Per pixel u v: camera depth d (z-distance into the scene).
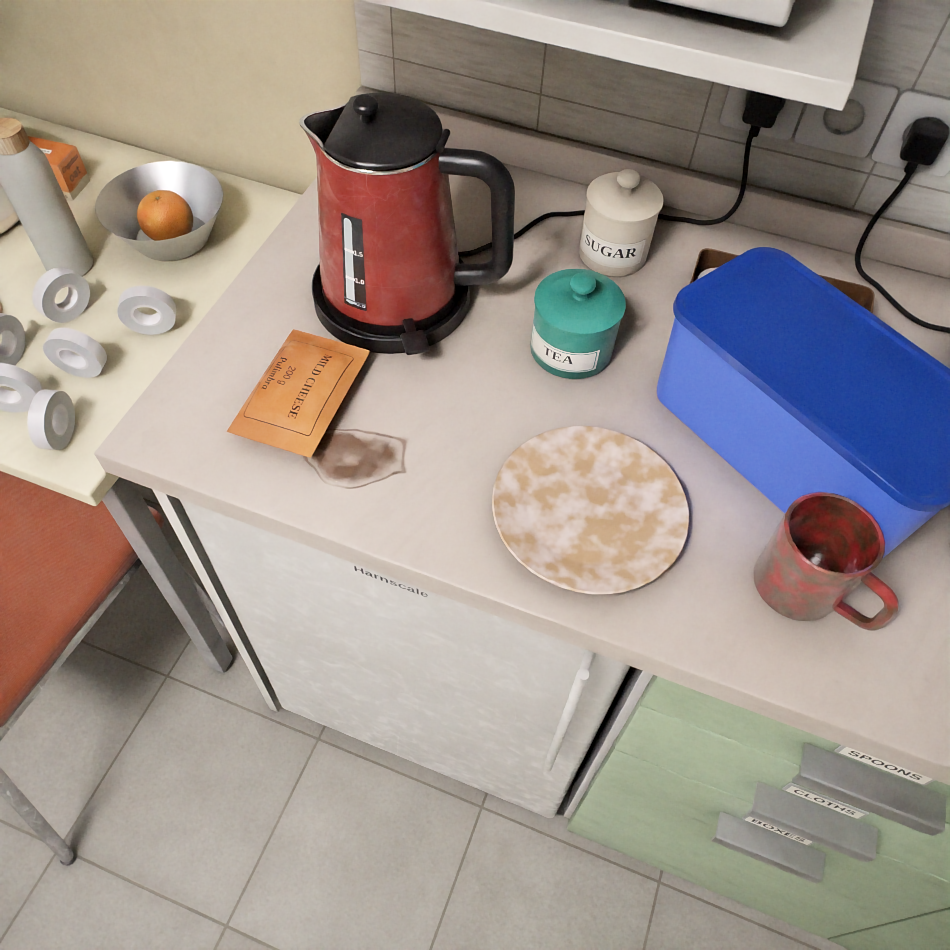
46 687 1.604
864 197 0.980
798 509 0.720
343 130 0.773
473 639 0.941
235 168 1.327
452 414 0.868
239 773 1.523
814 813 0.891
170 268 1.208
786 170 0.989
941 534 0.802
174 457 0.827
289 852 1.451
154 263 1.213
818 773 0.772
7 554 1.251
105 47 1.234
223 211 1.283
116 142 1.372
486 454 0.840
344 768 1.533
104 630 1.672
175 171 1.244
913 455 0.692
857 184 0.971
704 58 0.536
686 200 1.052
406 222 0.801
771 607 0.748
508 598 0.751
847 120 0.919
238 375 0.890
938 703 0.707
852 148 0.936
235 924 1.388
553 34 0.560
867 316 0.777
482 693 1.072
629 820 1.207
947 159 0.908
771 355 0.752
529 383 0.895
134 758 1.533
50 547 1.260
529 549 0.764
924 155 0.890
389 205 0.782
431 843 1.465
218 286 1.191
